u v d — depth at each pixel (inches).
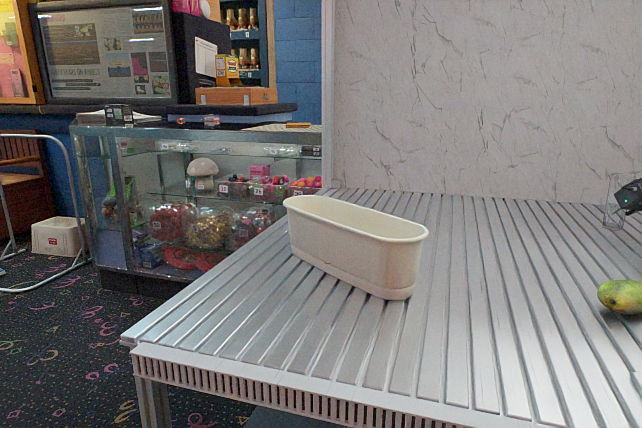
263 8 163.91
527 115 57.86
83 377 67.86
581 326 28.66
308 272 36.98
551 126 57.36
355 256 32.64
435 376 23.23
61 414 60.10
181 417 59.55
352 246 32.59
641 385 21.92
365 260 31.88
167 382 25.32
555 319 29.72
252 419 47.26
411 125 62.85
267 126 84.02
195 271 92.09
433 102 61.03
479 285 34.08
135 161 117.75
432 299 31.80
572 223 50.00
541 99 56.82
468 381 23.53
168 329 27.88
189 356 25.17
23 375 68.33
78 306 90.19
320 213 41.81
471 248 42.08
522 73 56.64
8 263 112.63
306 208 41.95
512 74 57.03
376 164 66.08
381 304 31.05
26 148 135.22
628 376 23.23
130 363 71.34
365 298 32.09
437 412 20.79
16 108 126.88
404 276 30.87
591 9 52.47
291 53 165.63
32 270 108.25
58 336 79.18
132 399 63.02
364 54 62.04
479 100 59.14
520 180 60.44
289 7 160.96
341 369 23.81
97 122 116.92
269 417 47.55
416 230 32.84
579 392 22.00
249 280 35.71
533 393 21.97
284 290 33.23
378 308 30.48
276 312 30.43
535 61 55.81
